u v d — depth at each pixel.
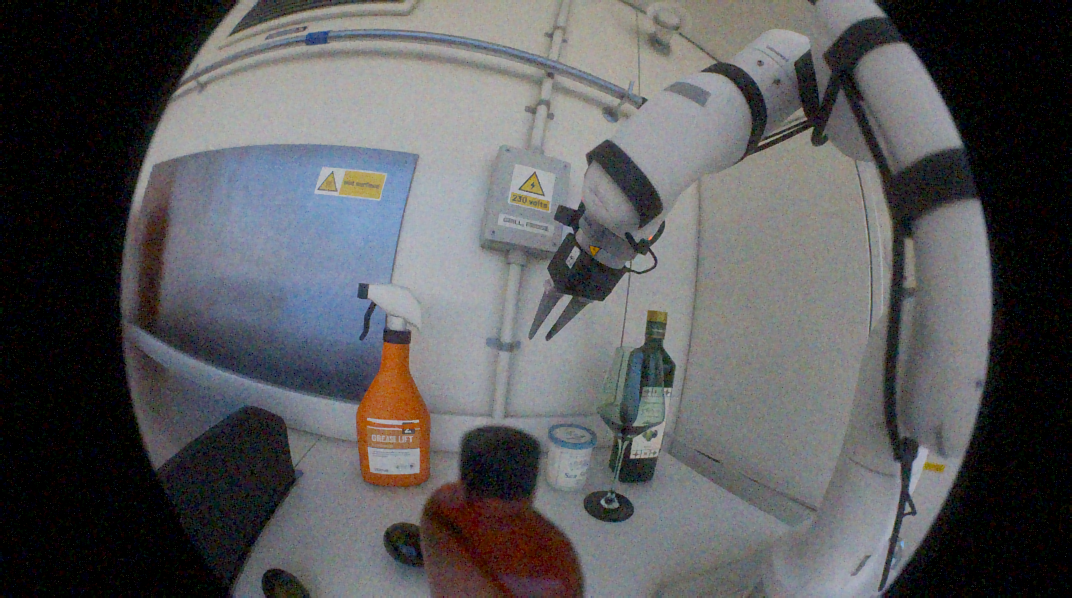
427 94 0.405
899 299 0.052
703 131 0.161
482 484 0.082
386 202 0.389
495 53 0.389
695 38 0.639
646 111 0.178
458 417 0.424
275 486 0.167
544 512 0.305
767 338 0.427
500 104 0.455
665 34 0.525
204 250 0.244
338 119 0.348
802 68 0.112
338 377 0.364
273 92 0.276
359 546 0.170
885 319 0.093
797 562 0.098
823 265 0.331
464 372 0.444
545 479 0.385
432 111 0.411
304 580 0.093
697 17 0.545
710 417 0.518
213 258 0.257
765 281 0.444
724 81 0.144
